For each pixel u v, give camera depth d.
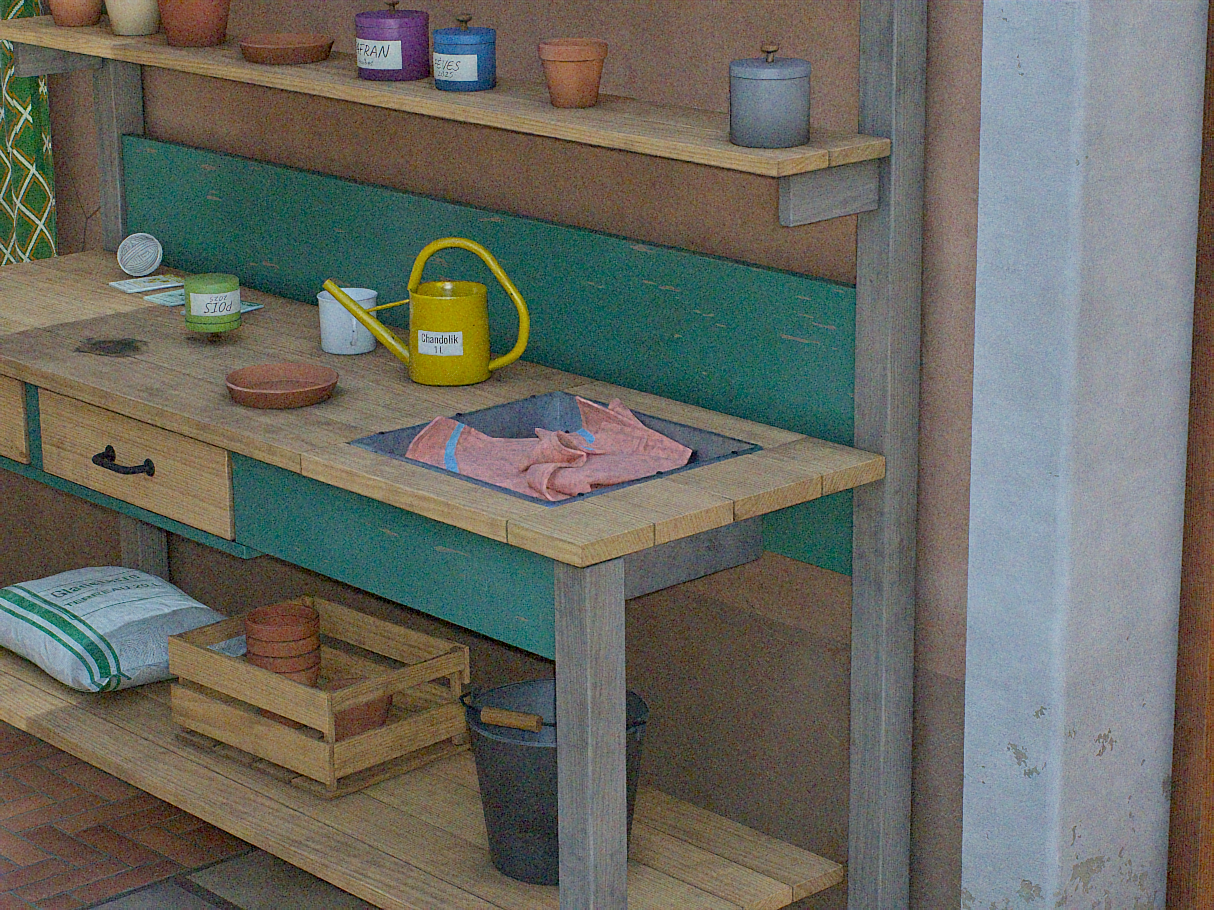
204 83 4.653
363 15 3.967
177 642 4.198
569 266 3.988
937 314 3.571
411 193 4.234
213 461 3.808
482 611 3.448
